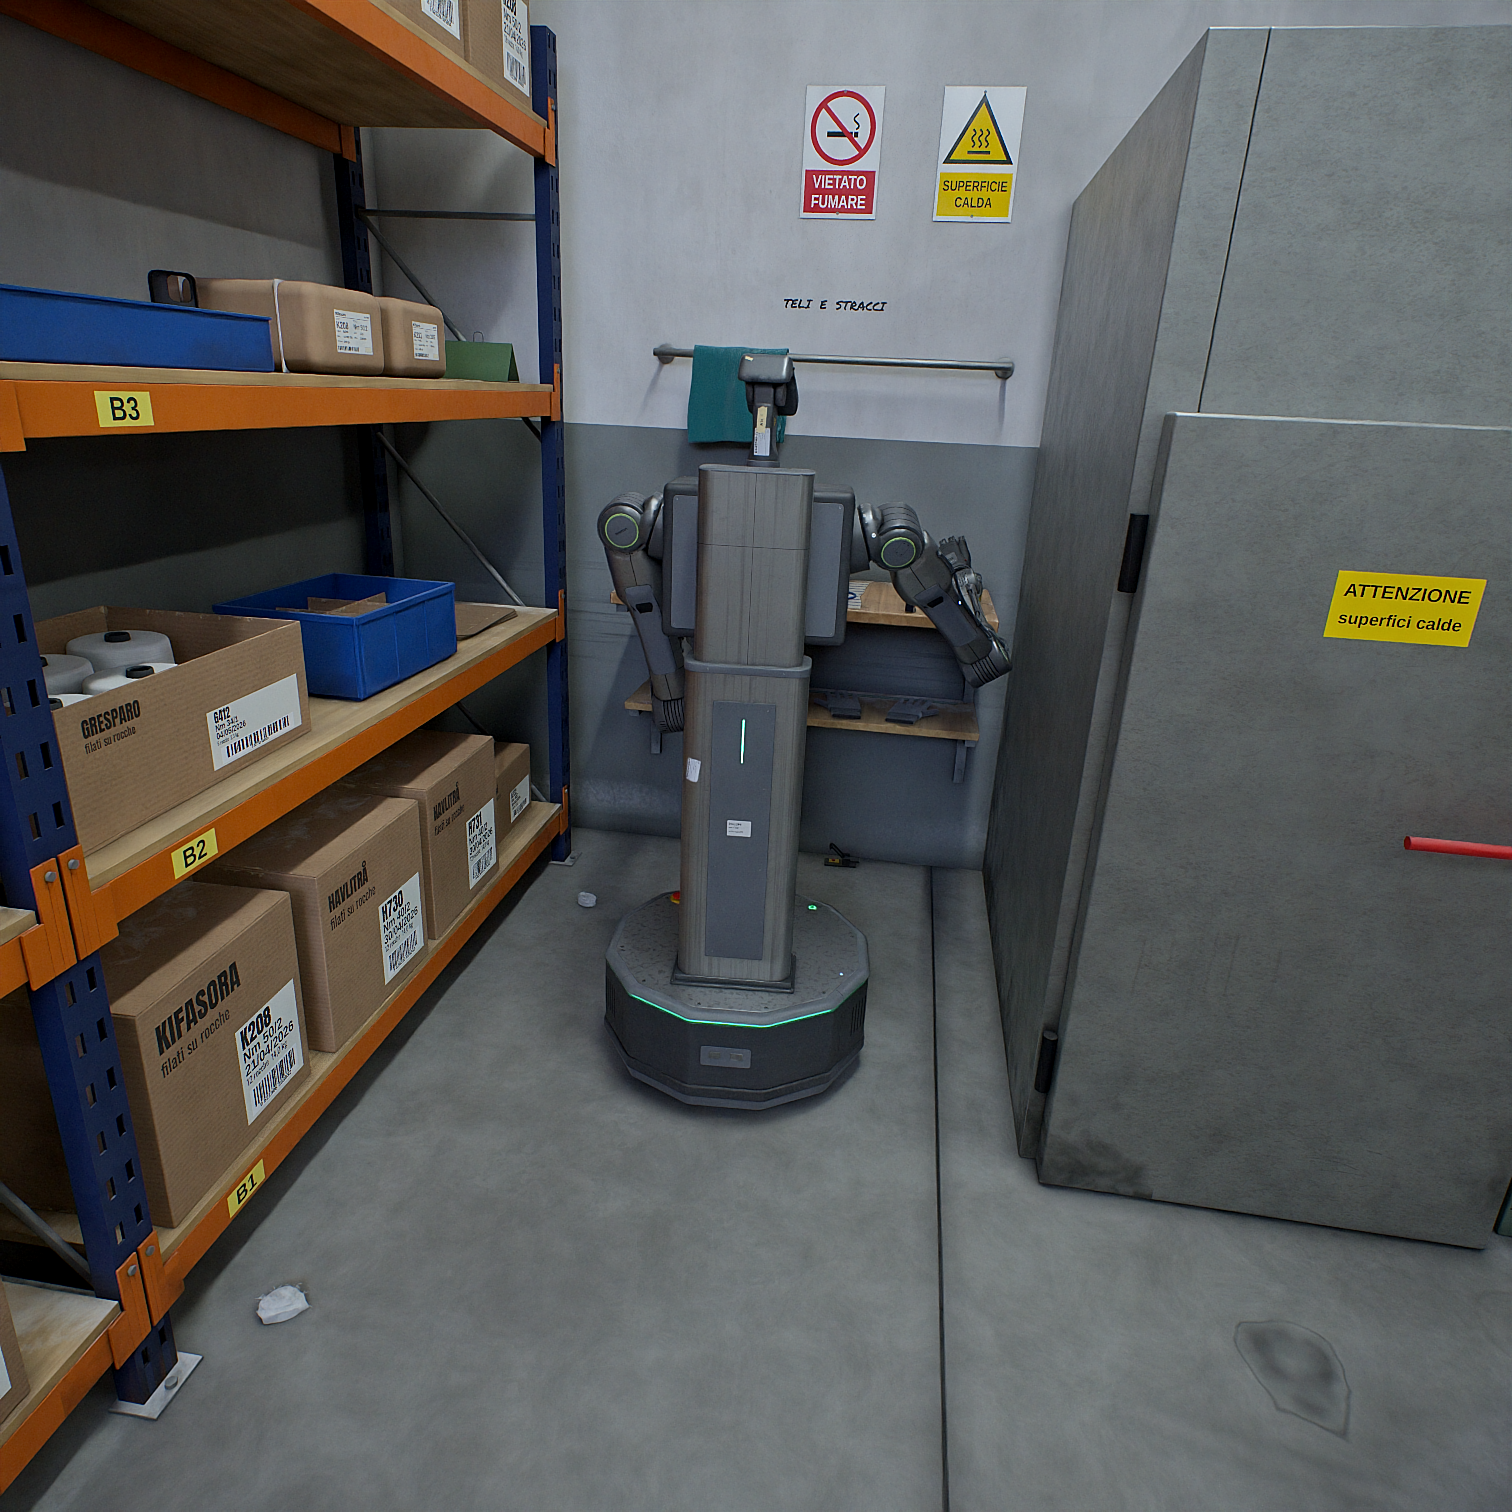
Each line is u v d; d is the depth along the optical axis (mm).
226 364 1465
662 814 3339
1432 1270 1795
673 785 3298
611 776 3322
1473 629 1496
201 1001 1512
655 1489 1377
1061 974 1866
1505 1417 1538
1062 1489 1403
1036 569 2597
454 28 1987
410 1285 1666
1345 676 1545
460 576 3176
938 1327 1636
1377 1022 1721
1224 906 1696
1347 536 1481
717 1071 2022
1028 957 2125
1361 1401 1550
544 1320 1615
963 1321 1649
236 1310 1609
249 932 1617
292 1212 1799
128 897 1325
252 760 1645
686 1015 1987
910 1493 1388
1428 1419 1529
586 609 3147
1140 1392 1546
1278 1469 1445
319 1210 1806
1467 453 1422
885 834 3238
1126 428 1645
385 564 2936
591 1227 1796
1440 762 1565
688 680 1875
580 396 2937
